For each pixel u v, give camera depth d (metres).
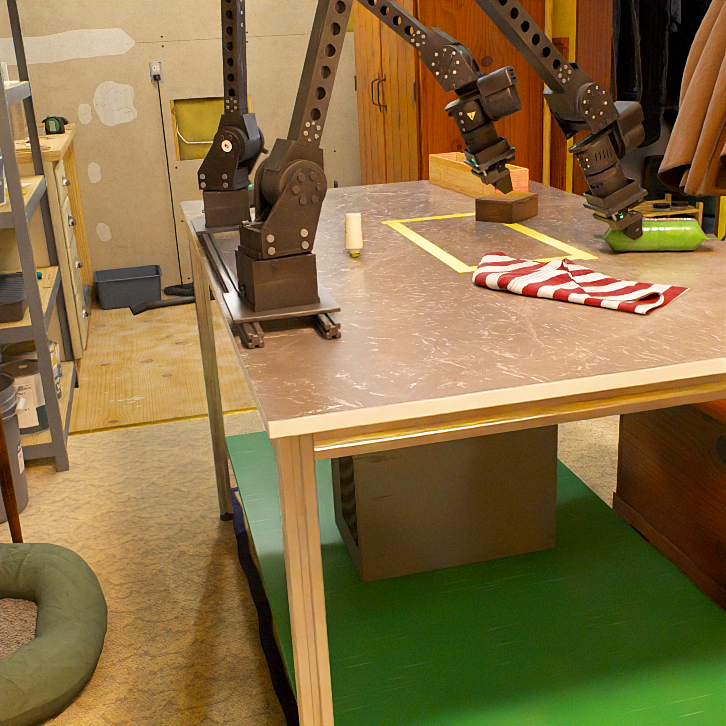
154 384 3.547
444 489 1.750
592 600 1.679
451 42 1.547
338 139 4.863
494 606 1.677
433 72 1.558
